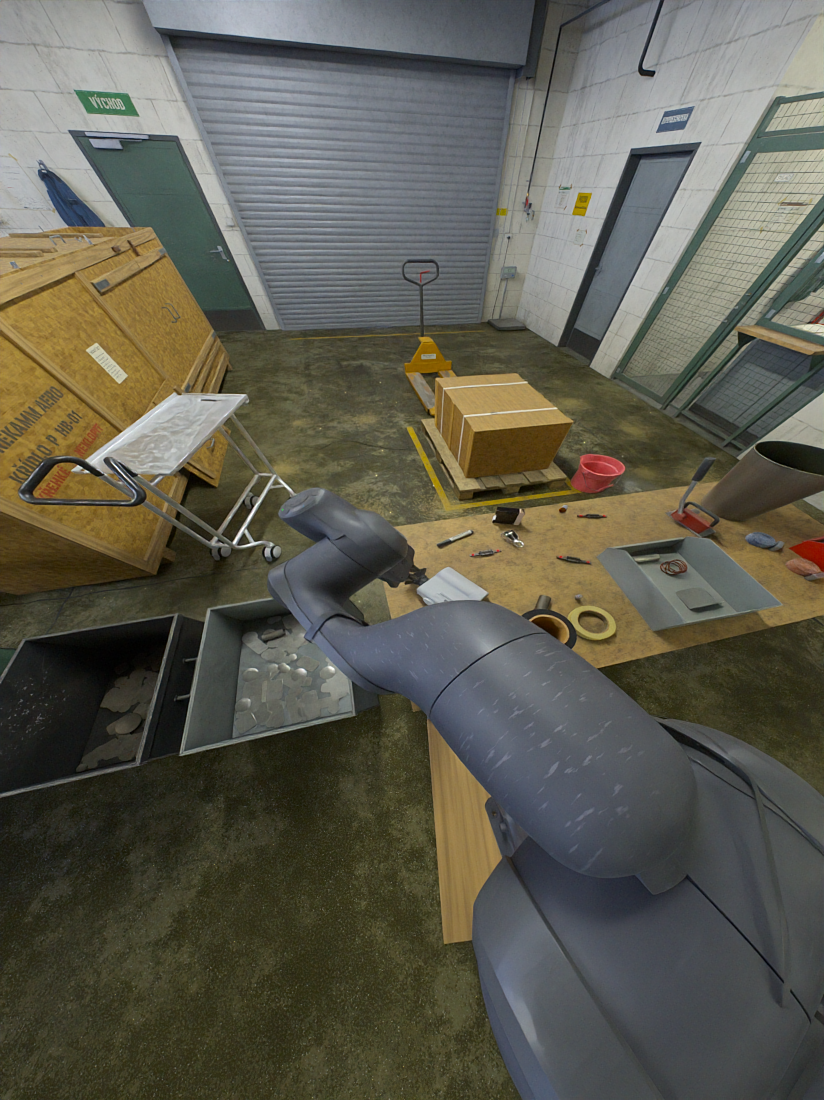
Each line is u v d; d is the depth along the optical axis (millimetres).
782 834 153
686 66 2355
